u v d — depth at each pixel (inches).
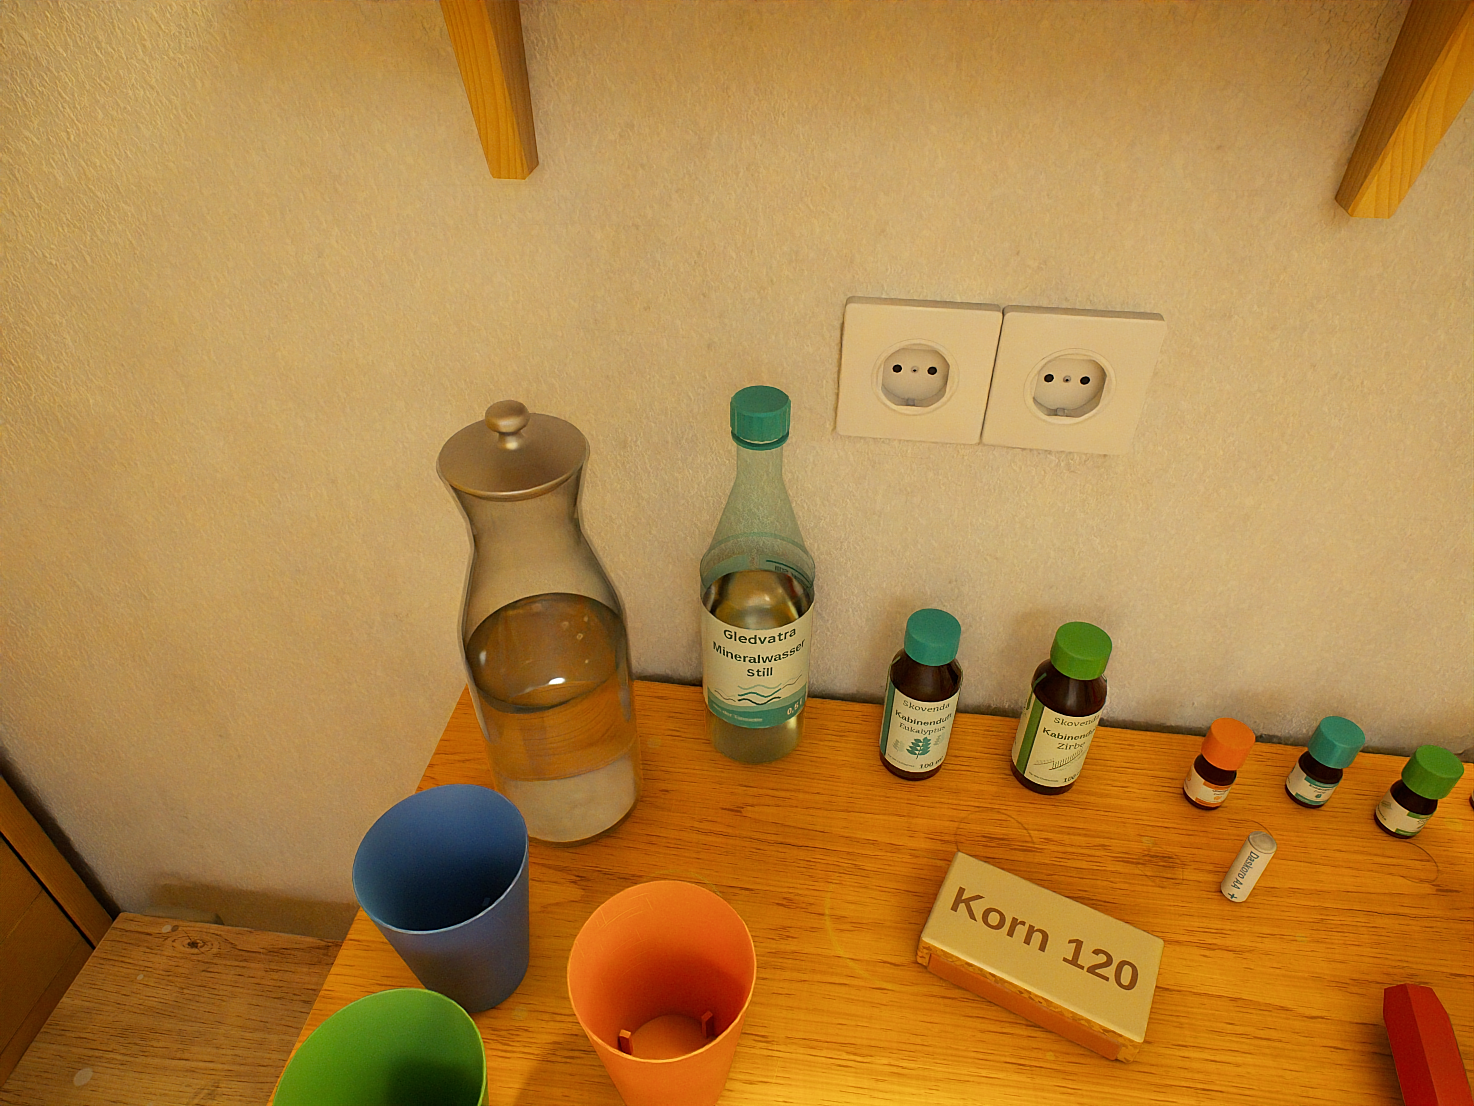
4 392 24.77
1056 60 16.86
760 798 24.11
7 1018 36.49
